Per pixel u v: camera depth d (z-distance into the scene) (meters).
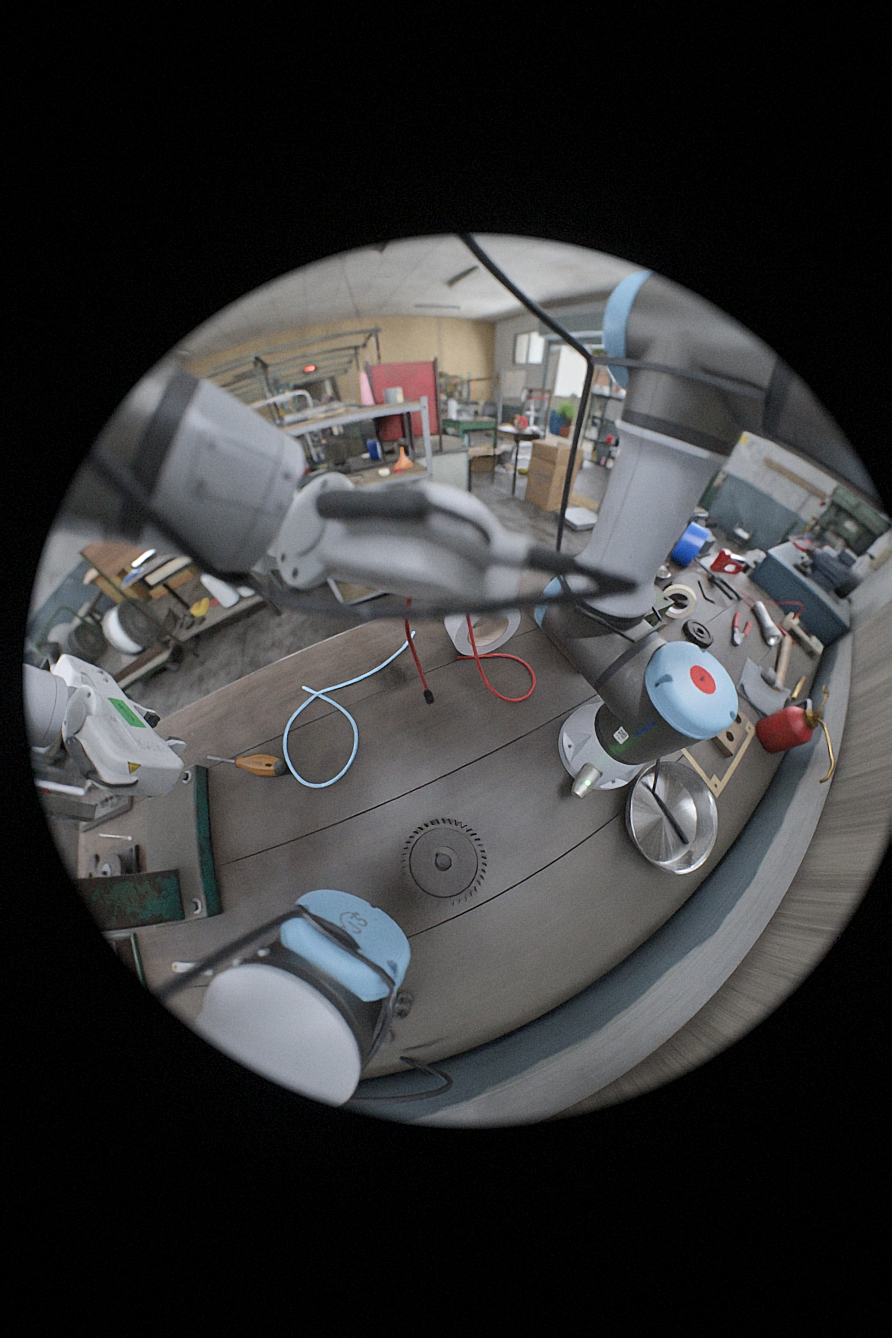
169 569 0.995
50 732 0.060
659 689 0.166
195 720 0.347
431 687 0.391
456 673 0.405
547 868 0.259
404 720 0.362
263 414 3.848
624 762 0.244
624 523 0.137
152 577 0.947
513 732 0.353
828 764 0.202
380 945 0.112
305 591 1.845
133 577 0.849
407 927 0.222
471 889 0.236
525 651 0.429
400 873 0.255
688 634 0.456
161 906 0.144
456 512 0.056
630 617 0.187
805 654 0.454
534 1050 0.125
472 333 4.065
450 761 0.331
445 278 1.742
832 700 0.291
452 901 0.229
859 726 0.162
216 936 0.179
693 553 0.543
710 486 2.181
